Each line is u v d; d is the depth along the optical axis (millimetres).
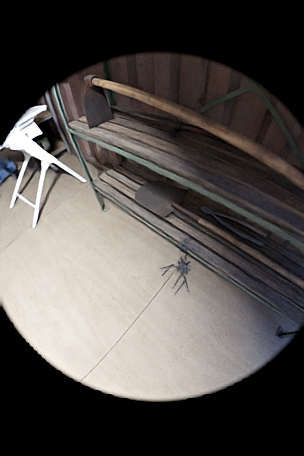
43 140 1606
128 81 744
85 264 1053
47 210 1345
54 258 1077
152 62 620
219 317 855
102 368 710
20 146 930
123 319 859
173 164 498
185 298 922
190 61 528
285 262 727
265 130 537
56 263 1055
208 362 725
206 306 893
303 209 386
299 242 357
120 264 1051
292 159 556
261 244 769
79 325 834
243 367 691
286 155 557
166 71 595
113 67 752
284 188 434
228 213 948
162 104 447
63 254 1096
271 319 826
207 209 910
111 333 816
